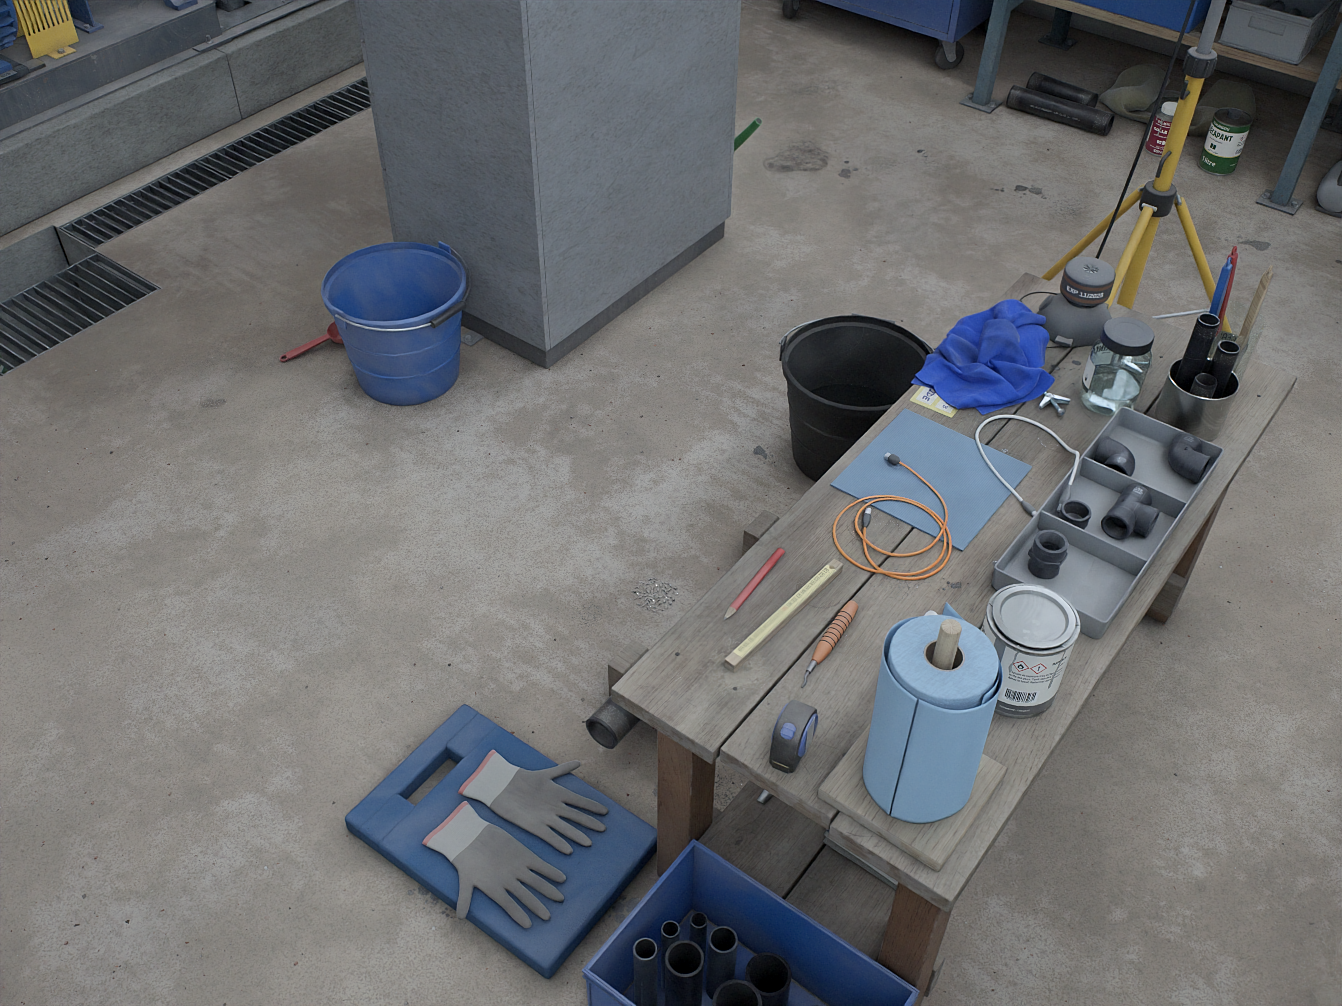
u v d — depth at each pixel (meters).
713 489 2.612
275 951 1.902
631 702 1.593
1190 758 2.159
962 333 2.103
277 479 2.621
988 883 1.992
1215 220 3.348
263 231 3.269
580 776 2.123
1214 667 2.297
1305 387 2.862
